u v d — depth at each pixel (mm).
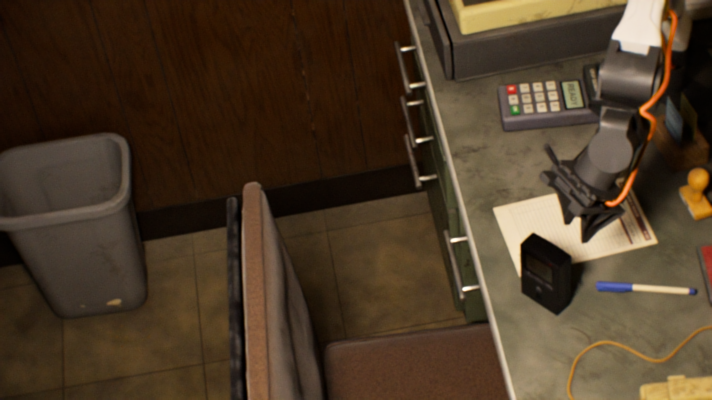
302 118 2954
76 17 2661
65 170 2896
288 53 2814
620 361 1922
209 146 2972
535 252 1921
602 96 1803
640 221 2086
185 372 2901
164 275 3084
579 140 2210
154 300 3039
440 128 2265
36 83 2767
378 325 2935
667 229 2071
